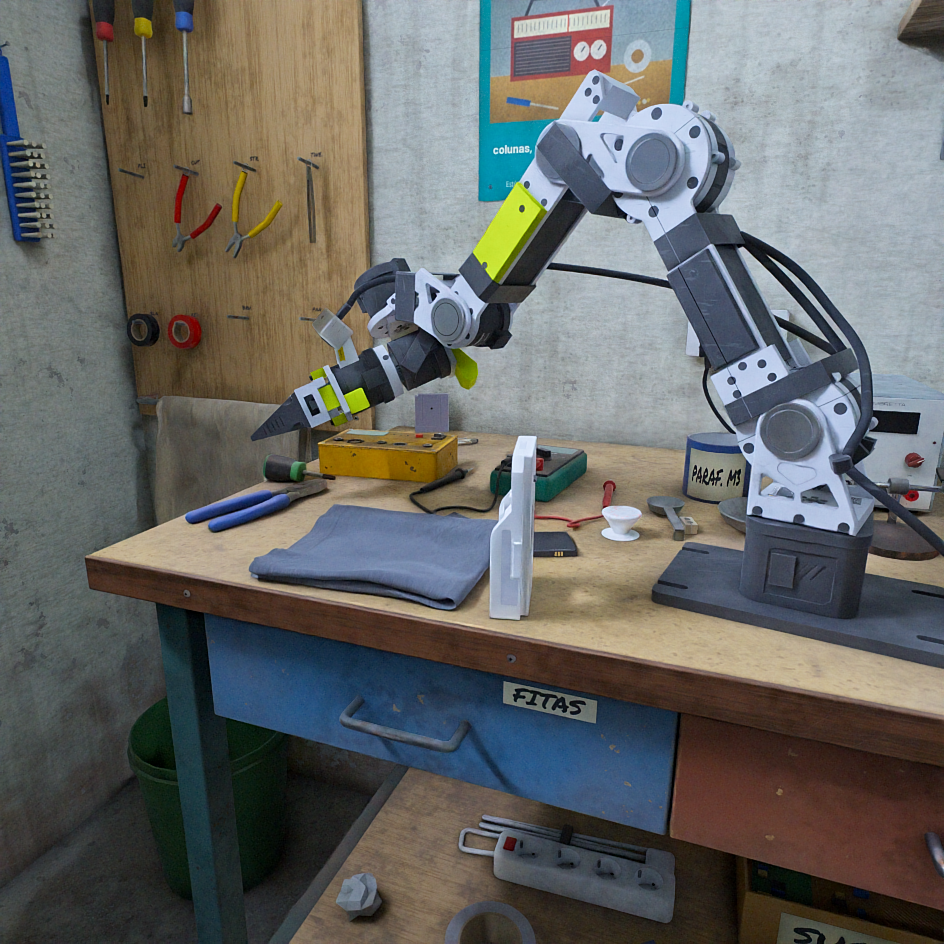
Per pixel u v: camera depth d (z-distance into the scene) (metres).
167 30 1.190
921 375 0.938
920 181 0.886
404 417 1.233
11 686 1.238
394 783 1.242
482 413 1.178
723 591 0.559
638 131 0.529
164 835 1.190
